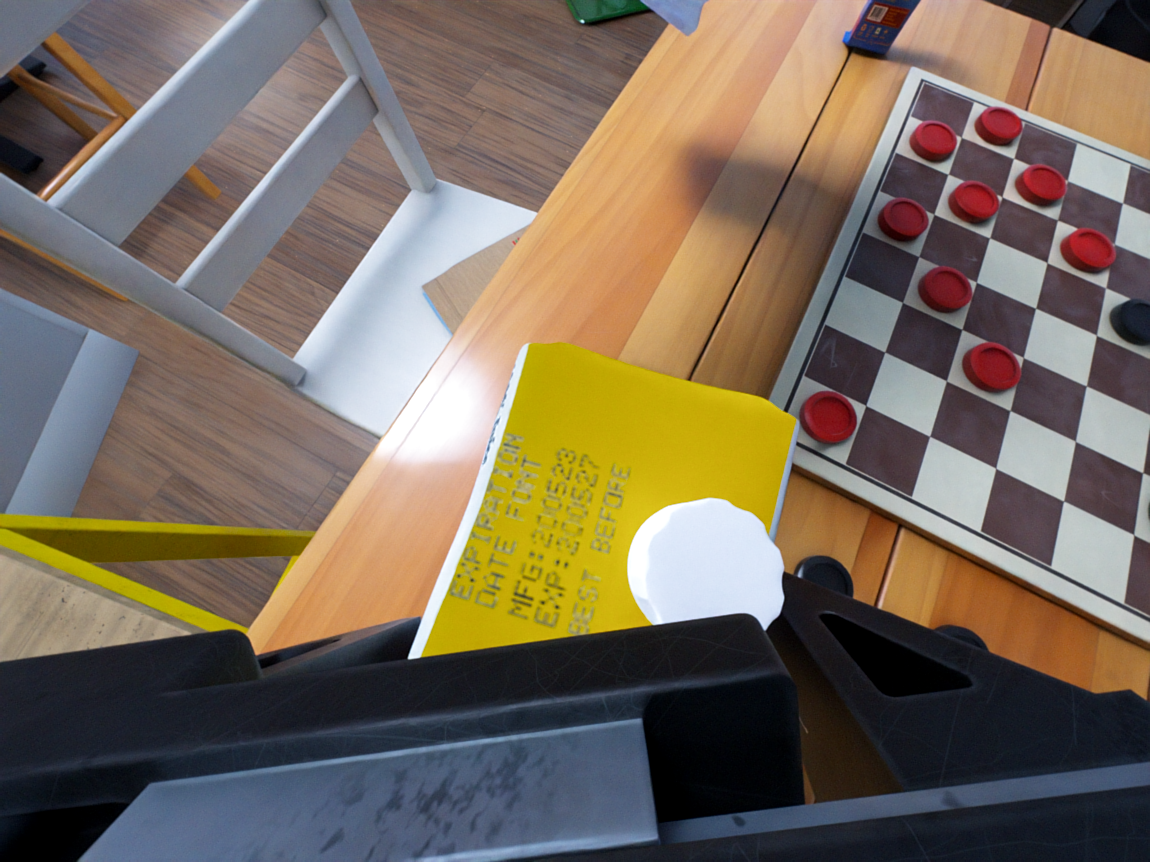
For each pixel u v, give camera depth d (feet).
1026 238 1.038
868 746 0.173
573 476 0.248
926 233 1.030
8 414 2.710
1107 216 1.066
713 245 1.044
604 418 0.256
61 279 3.615
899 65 1.242
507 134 4.230
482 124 4.253
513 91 4.389
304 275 3.713
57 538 1.320
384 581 0.807
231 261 1.500
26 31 0.956
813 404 0.869
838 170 1.125
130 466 3.213
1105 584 0.818
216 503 3.164
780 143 1.143
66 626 0.990
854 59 1.241
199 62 1.241
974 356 0.913
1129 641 0.828
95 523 1.468
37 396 2.845
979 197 1.039
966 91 1.168
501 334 0.957
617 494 0.245
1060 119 1.206
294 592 0.796
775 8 1.289
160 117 1.204
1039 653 0.816
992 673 0.189
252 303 3.621
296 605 0.790
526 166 4.131
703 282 1.014
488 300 0.979
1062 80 1.250
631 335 0.969
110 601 1.010
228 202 3.889
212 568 3.041
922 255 1.012
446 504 0.850
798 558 0.848
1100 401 0.924
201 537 1.831
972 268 1.007
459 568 0.235
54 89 3.432
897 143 1.106
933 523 0.838
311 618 0.785
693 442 0.254
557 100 4.378
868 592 0.835
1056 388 0.929
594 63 4.541
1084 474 0.877
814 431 0.855
